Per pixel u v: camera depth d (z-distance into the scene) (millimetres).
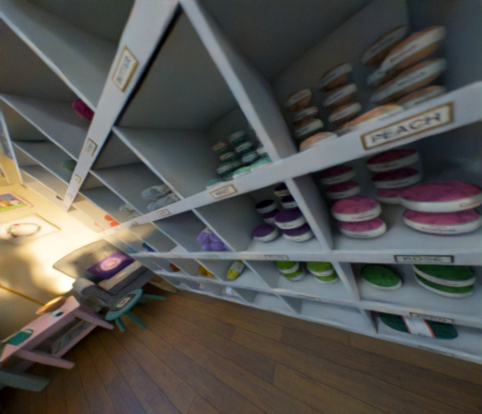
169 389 741
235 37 243
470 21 204
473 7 196
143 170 645
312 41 337
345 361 590
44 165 617
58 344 1226
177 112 387
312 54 368
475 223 261
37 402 969
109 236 1150
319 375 584
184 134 501
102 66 354
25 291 1431
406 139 175
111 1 327
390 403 469
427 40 218
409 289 451
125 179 578
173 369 821
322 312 716
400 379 502
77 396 898
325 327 719
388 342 591
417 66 240
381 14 300
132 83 248
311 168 236
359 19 313
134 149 356
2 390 1192
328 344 658
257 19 228
